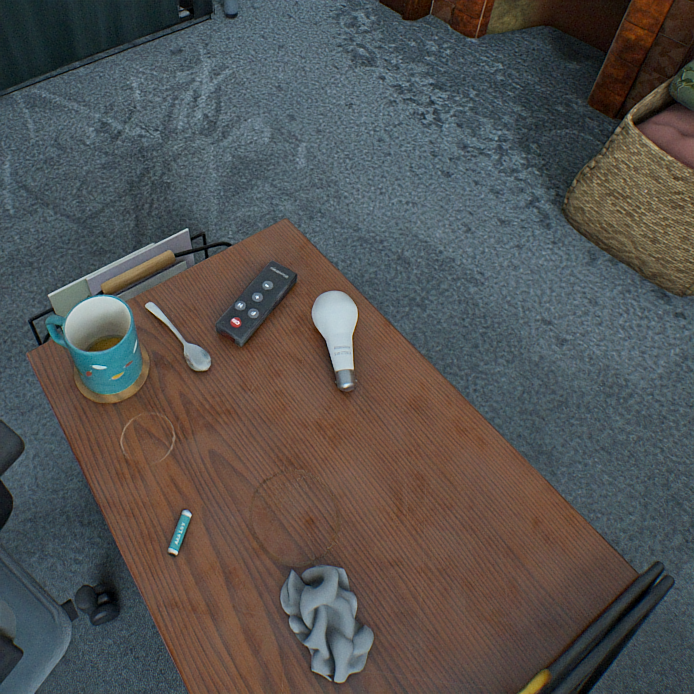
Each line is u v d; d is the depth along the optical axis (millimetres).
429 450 732
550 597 627
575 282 1480
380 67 2105
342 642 596
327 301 815
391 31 2253
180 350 838
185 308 883
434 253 1558
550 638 604
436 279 1504
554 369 1331
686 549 1090
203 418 772
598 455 1205
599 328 1393
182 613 632
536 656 595
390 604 629
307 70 2113
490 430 745
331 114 1947
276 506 698
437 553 659
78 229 1666
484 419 755
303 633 612
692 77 1351
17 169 1839
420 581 642
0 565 736
